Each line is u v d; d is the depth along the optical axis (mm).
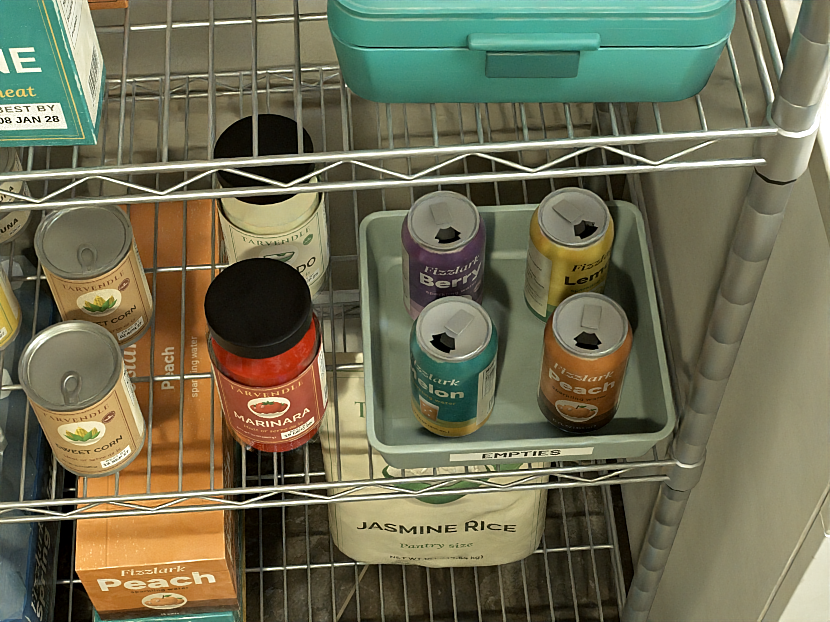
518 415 1194
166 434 1374
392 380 1212
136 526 1325
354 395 1356
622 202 1242
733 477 1210
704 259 1266
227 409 1142
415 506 1430
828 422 943
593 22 776
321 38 1412
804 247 972
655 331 1175
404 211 1240
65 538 1763
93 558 1309
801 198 971
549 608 1710
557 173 848
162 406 1389
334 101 1490
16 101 795
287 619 1540
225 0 1361
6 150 1258
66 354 1109
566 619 1703
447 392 1111
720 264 1209
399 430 1188
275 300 1064
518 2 770
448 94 829
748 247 924
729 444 1217
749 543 1169
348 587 1727
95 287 1155
